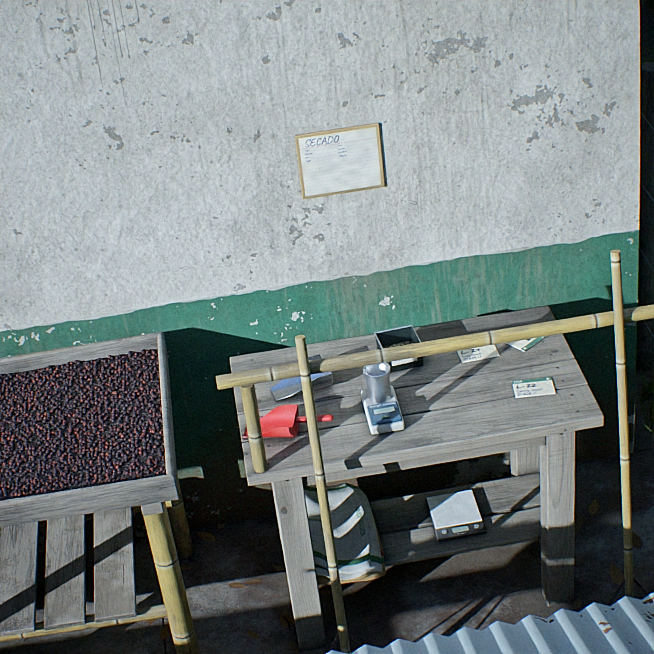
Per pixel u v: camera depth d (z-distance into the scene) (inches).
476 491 183.26
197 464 191.91
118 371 174.04
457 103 167.54
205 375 184.20
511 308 184.48
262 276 177.20
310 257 176.58
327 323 182.19
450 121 168.73
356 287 179.79
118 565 173.71
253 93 163.66
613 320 151.17
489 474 199.35
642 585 177.98
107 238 171.55
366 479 196.99
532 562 184.23
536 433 157.95
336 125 167.21
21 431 165.37
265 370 149.61
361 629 177.61
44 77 159.21
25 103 160.63
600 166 174.56
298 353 147.89
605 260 182.24
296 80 163.43
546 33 163.90
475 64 165.04
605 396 194.43
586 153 173.32
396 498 183.95
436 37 162.59
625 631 117.65
